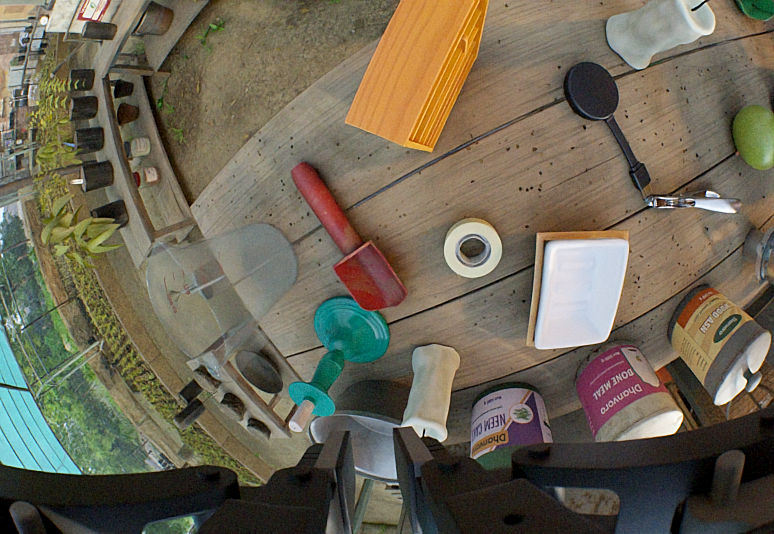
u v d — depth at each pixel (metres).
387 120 0.101
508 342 0.295
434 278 0.285
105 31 0.441
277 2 0.839
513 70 0.199
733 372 0.111
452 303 0.291
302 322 0.346
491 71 0.204
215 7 0.868
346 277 0.276
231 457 2.417
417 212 0.265
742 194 0.155
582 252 0.221
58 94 1.153
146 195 1.399
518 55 0.192
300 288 0.326
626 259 0.189
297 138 0.261
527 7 0.170
